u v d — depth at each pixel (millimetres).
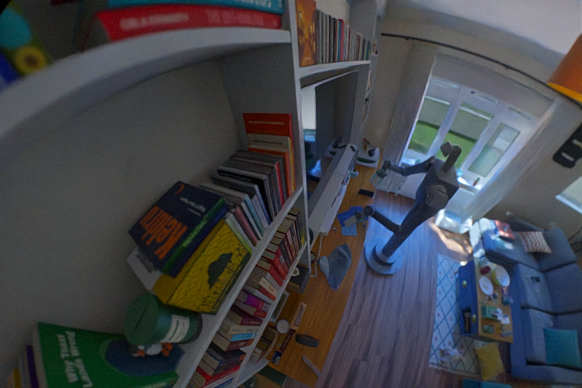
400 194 2617
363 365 1291
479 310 1067
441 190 810
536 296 980
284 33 166
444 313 1465
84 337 113
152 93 174
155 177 237
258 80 259
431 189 854
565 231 1177
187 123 256
